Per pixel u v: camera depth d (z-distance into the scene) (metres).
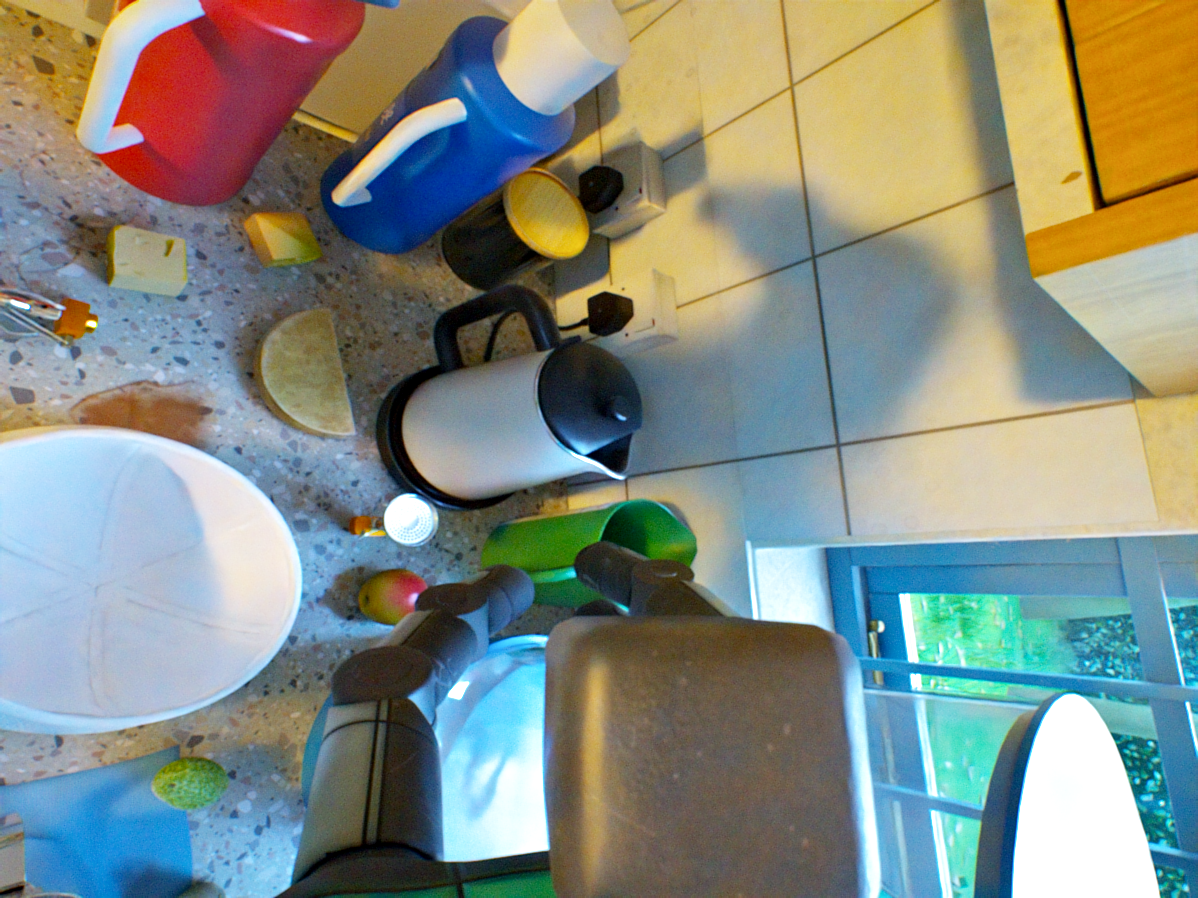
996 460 0.476
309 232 0.592
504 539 0.680
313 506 0.588
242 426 0.557
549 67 0.456
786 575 0.658
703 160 0.686
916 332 0.521
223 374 0.553
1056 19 0.204
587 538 0.579
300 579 0.453
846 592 0.701
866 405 0.547
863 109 0.564
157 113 0.449
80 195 0.504
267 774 0.529
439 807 0.111
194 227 0.556
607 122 0.795
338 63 0.628
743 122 0.653
